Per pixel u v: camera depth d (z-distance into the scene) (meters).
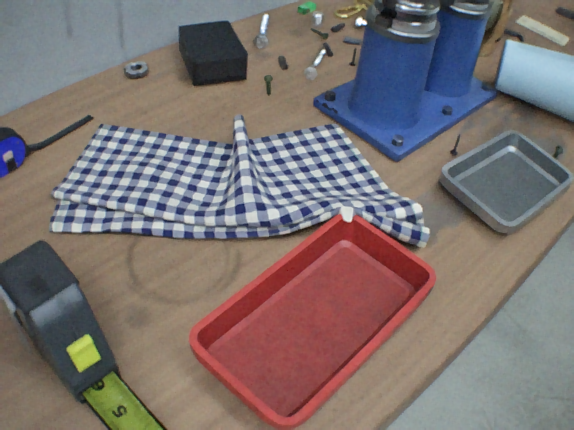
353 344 0.410
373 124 0.580
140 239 0.466
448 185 0.522
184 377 0.383
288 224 0.476
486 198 0.533
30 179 0.504
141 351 0.394
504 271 0.475
